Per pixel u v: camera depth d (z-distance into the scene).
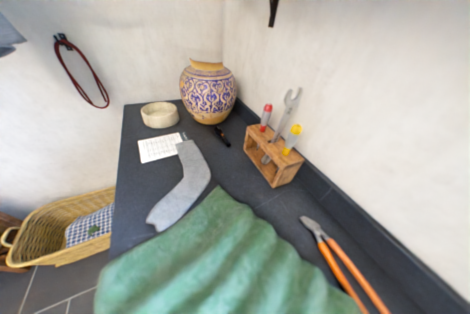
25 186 0.934
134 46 0.701
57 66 0.645
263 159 0.546
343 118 0.367
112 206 1.197
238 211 0.396
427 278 0.287
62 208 1.108
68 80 0.688
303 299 0.275
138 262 0.323
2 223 0.947
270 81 0.566
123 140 0.622
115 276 0.298
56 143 0.842
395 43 0.260
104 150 0.982
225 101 0.635
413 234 0.304
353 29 0.306
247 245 0.339
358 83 0.322
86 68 0.685
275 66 0.524
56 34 0.586
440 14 0.214
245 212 0.387
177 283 0.281
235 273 0.294
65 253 0.896
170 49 0.763
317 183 0.466
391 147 0.300
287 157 0.440
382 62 0.280
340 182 0.417
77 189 1.100
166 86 0.872
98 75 0.719
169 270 0.309
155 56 0.757
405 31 0.246
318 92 0.407
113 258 0.331
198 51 0.818
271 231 0.362
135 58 0.731
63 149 0.878
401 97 0.270
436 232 0.273
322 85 0.393
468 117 0.215
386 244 0.336
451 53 0.214
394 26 0.256
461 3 0.198
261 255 0.332
